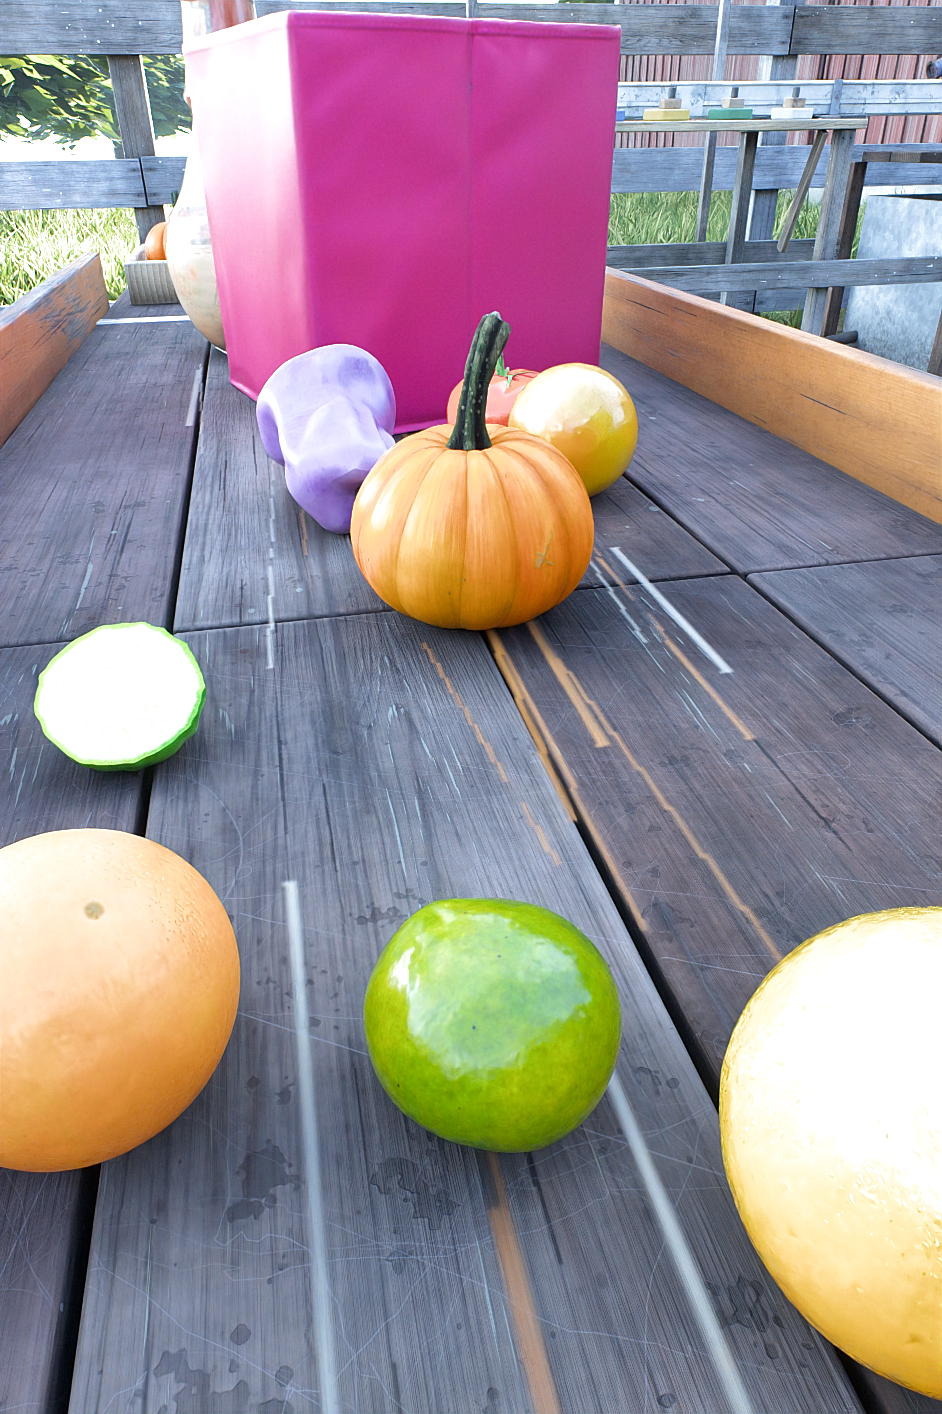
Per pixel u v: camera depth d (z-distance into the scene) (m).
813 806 0.335
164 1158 0.222
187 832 0.327
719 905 0.292
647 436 0.752
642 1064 0.242
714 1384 0.180
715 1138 0.224
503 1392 0.179
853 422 0.651
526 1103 0.196
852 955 0.169
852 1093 0.152
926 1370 0.149
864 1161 0.148
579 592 0.495
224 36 0.691
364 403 0.581
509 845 0.318
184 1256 0.202
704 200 3.112
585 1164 0.219
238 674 0.423
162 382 0.946
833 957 0.172
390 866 0.310
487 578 0.409
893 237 3.065
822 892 0.297
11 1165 0.193
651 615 0.470
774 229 5.092
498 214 0.718
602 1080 0.206
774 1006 0.176
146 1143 0.225
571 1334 0.188
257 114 0.673
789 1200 0.158
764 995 0.183
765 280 2.636
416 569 0.412
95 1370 0.183
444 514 0.403
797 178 3.480
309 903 0.295
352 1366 0.183
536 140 0.706
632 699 0.400
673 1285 0.196
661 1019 0.255
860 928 0.177
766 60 3.316
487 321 0.414
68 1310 0.199
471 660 0.432
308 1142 0.225
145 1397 0.179
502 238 0.729
